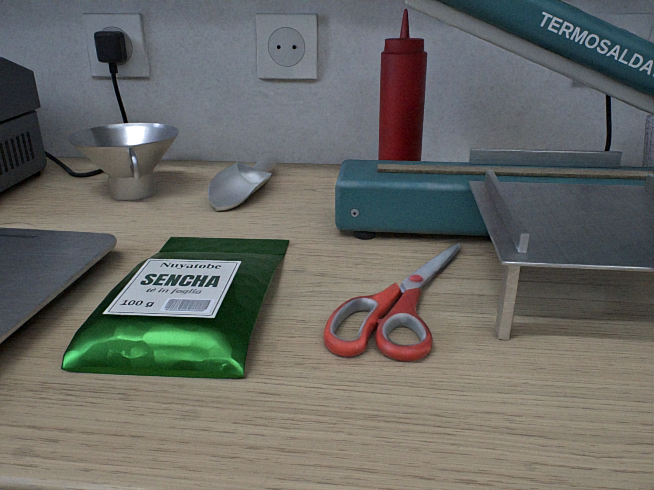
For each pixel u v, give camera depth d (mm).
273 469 291
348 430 317
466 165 583
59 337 404
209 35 767
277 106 796
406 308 418
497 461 295
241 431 316
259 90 790
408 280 465
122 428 319
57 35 789
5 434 315
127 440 310
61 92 821
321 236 571
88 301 451
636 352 385
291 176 760
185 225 599
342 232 580
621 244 388
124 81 805
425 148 798
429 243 554
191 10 756
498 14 477
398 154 692
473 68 749
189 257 467
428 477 286
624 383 354
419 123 684
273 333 408
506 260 366
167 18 764
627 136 763
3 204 661
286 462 295
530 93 754
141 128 720
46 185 727
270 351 387
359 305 431
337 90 779
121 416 328
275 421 324
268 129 811
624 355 382
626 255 372
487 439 310
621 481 283
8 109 680
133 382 356
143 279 417
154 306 381
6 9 781
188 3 753
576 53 483
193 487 280
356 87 774
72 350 366
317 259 521
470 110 771
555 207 456
